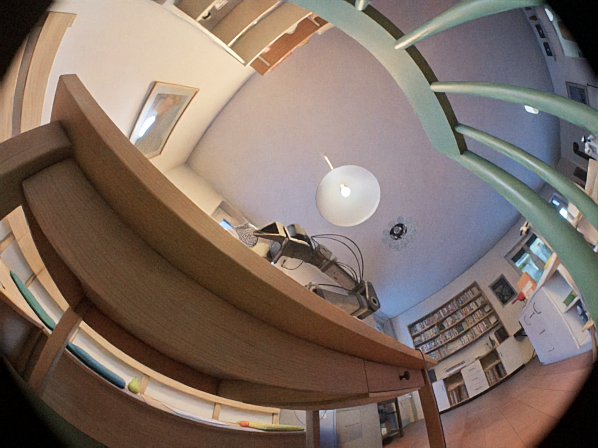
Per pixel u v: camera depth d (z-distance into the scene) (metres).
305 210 2.604
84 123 0.093
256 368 0.176
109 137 0.116
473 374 1.496
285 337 0.245
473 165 0.169
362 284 0.599
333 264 0.609
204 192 2.226
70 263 0.079
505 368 1.043
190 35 0.547
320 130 2.052
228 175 2.351
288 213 2.633
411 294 3.673
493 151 1.909
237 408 0.849
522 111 1.341
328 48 1.520
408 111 1.844
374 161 2.219
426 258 3.083
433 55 1.367
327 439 0.630
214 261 0.180
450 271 3.329
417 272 3.279
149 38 0.361
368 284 0.611
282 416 0.964
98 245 0.116
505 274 2.345
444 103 0.160
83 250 0.097
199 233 0.164
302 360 0.233
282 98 1.860
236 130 2.050
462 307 2.796
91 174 0.125
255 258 0.206
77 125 0.091
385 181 2.350
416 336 3.300
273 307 0.219
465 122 1.779
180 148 1.740
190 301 0.177
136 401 0.292
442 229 2.734
